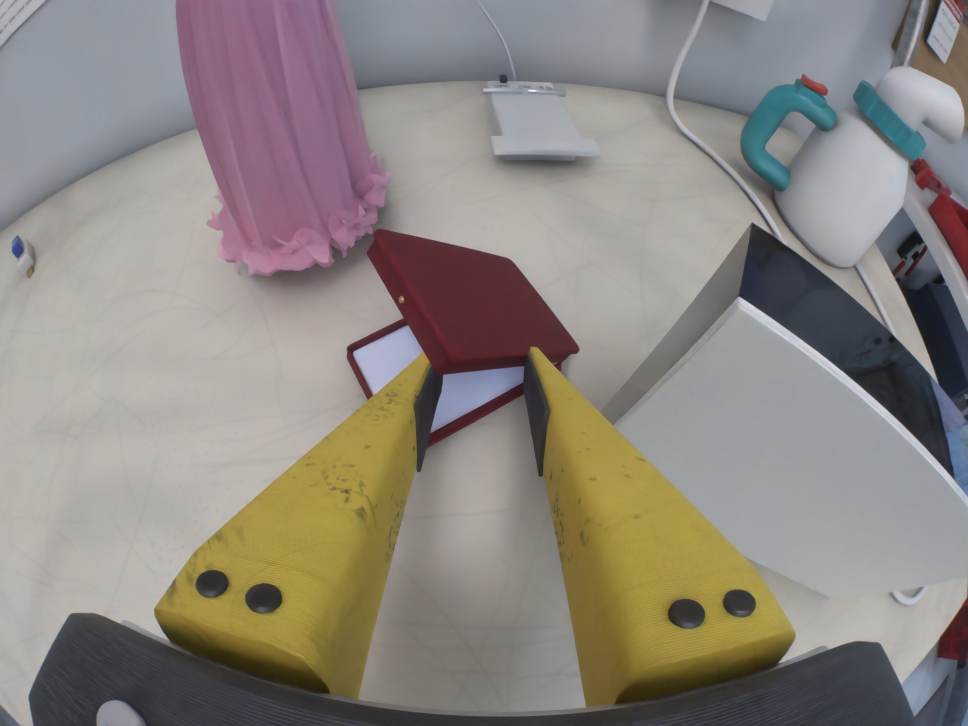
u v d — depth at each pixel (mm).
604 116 303
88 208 239
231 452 172
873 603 150
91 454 159
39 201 249
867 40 207
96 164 261
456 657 145
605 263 232
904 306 257
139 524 150
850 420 69
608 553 52
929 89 103
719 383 88
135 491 156
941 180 298
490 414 190
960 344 539
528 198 249
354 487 63
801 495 101
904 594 149
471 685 139
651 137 296
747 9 206
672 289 228
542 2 248
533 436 121
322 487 62
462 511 171
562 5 251
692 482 134
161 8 158
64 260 214
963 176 345
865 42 211
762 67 291
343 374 193
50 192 251
